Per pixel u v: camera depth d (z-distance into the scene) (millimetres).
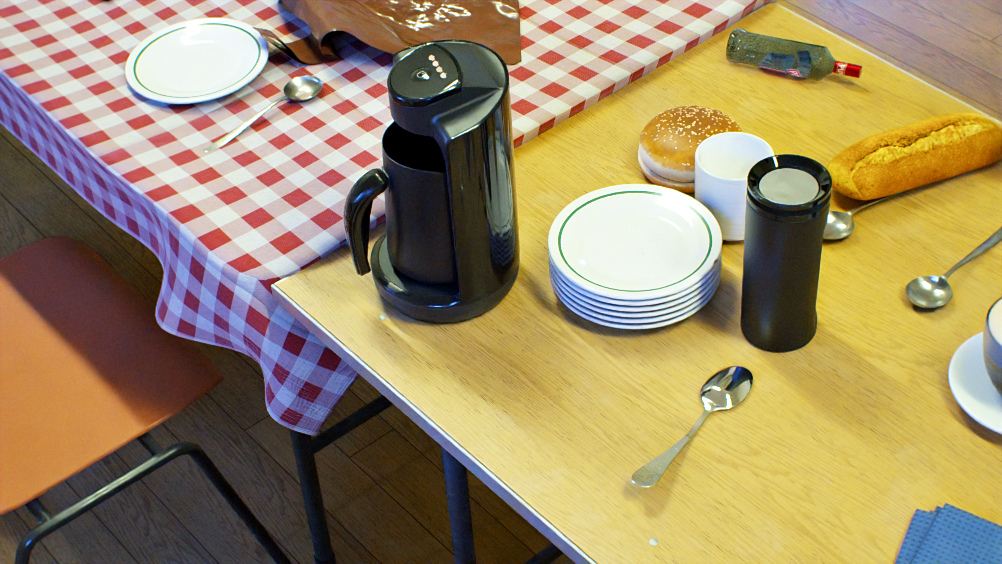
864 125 1891
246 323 1794
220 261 1775
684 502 1506
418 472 2508
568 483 1530
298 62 2041
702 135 1807
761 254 1562
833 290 1697
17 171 3102
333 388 1826
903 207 1785
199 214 1822
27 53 2069
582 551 1474
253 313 1780
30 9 2154
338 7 2024
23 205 3027
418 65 1579
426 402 1615
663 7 2069
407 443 2552
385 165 1618
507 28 2060
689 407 1591
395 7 2101
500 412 1600
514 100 1943
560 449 1561
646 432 1570
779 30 2037
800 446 1547
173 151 1914
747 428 1567
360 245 1654
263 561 2401
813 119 1905
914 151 1768
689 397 1600
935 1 3339
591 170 1860
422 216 1621
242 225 1811
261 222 1814
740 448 1549
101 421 2011
